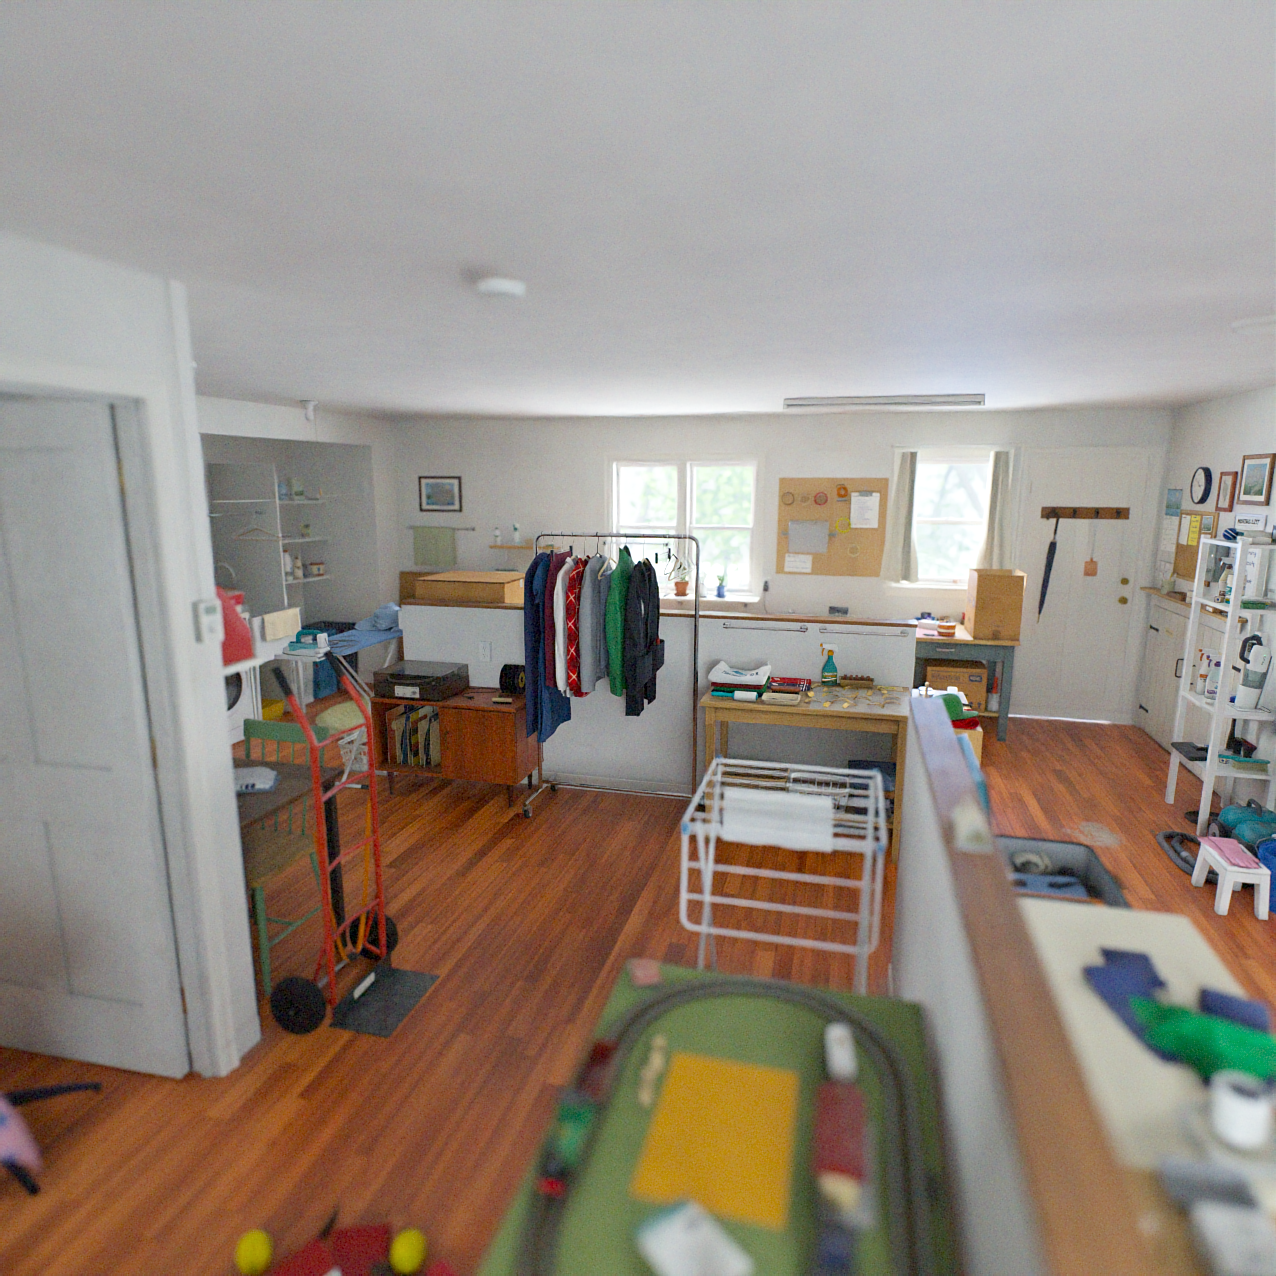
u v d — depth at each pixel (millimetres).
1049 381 4329
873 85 1107
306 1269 1839
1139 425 5917
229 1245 1988
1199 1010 1680
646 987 1811
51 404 2164
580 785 4607
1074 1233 804
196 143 1306
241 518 6348
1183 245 1847
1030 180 1453
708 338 3067
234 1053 2580
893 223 1697
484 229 1748
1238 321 2690
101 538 2210
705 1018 1715
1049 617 6329
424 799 4774
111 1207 2090
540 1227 1234
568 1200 1275
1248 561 4621
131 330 2100
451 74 1082
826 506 6539
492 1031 2764
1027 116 1199
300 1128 2347
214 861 2453
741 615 4518
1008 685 5789
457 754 4611
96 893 2475
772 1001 1772
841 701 4044
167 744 2333
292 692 2609
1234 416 4908
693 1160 1356
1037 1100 978
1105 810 4649
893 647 4335
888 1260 1183
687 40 996
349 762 5007
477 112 1193
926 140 1285
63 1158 2241
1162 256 1937
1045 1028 1107
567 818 4512
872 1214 1244
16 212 1648
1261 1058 1491
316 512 7335
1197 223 1690
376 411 6363
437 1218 2063
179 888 2441
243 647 2633
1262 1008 1654
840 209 1611
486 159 1367
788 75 1081
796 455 6550
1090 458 6046
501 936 3341
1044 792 4916
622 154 1344
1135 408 5873
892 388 4678
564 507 7114
